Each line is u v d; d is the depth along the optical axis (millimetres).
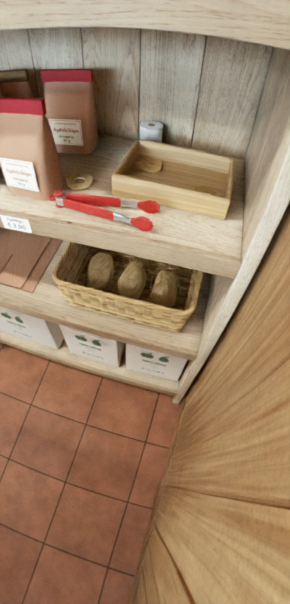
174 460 851
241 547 220
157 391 1072
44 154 461
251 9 194
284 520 174
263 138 440
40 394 1158
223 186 558
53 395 1158
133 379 1063
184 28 221
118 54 522
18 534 834
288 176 311
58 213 516
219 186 558
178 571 383
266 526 194
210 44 461
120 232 483
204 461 482
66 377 1206
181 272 889
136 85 571
